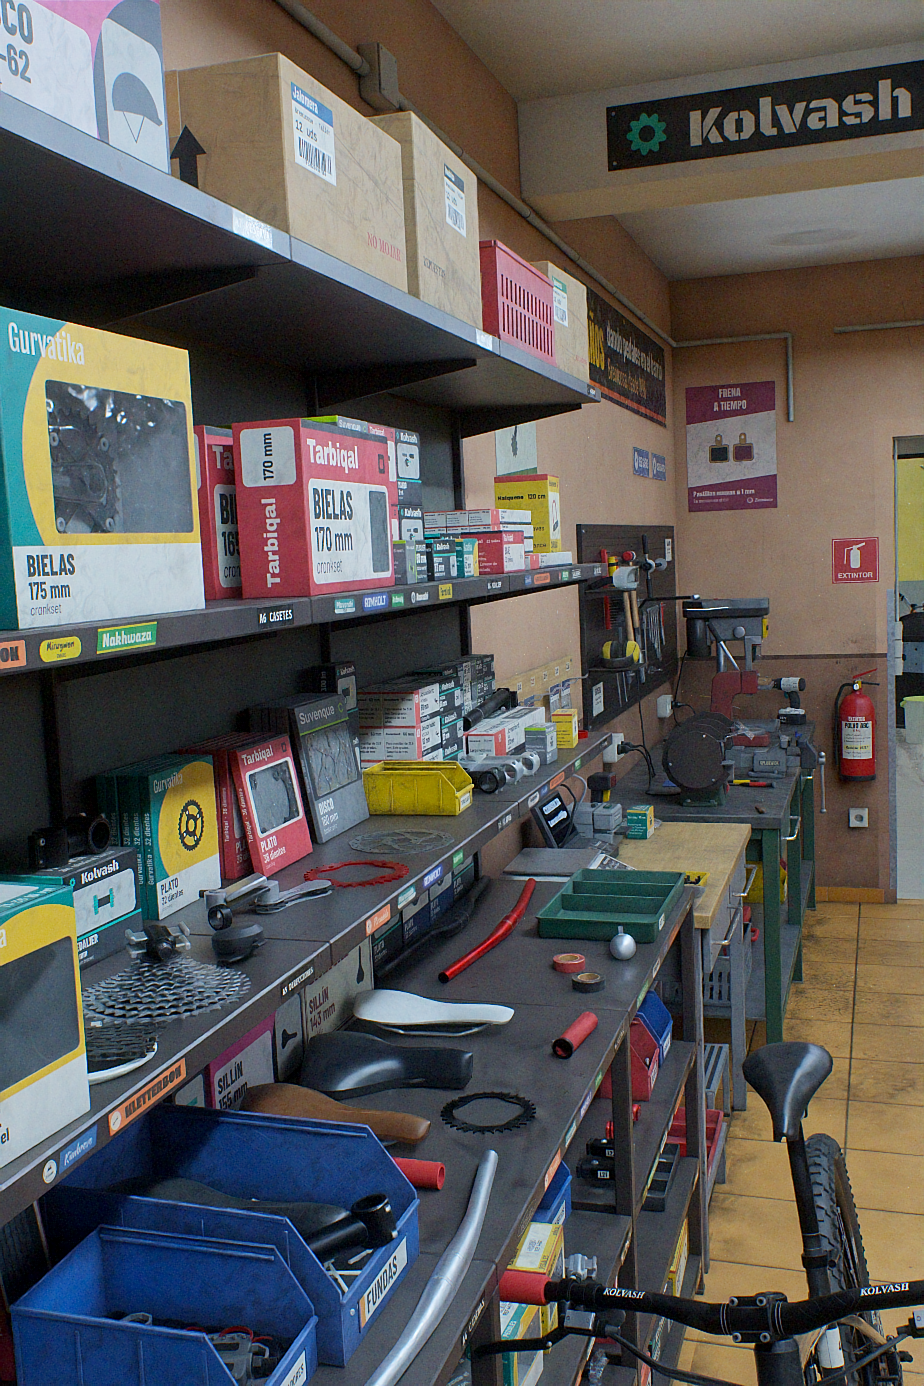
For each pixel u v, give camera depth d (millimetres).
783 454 6143
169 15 1843
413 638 2762
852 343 5993
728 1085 4000
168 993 1276
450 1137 1774
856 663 6150
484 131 3312
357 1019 2240
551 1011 2236
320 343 1942
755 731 5451
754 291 6098
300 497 1470
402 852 1891
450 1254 1424
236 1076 1831
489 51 3232
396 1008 2146
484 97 3315
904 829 7749
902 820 7991
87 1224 1361
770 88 3401
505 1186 1631
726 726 4486
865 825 6178
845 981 5175
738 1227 3369
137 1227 1341
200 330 1787
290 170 1432
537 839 3742
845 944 5639
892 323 5909
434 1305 1337
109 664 1519
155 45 1213
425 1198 1610
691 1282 2953
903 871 6802
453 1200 1602
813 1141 2289
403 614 2260
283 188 1425
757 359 6129
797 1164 1932
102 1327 1166
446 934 2656
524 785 2388
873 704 6148
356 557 1625
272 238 1354
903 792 8836
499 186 3346
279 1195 1525
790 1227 3358
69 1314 1176
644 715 5432
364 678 2499
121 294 1459
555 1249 1927
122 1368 1165
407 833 2017
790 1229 3348
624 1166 2241
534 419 2969
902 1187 3535
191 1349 1141
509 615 3486
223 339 1868
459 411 2989
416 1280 1430
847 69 3344
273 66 1412
